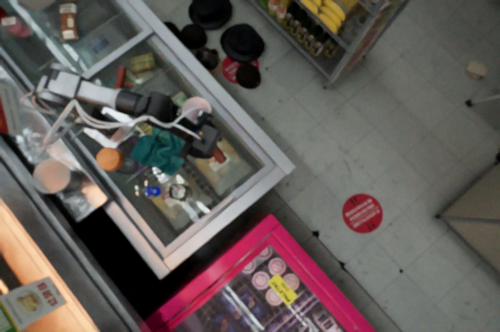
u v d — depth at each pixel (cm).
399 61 191.7
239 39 178.2
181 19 197.1
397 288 167.3
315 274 93.9
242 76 178.6
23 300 57.4
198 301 86.3
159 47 103.1
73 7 102.0
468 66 187.4
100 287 75.9
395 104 186.6
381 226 173.4
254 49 182.1
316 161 180.2
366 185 177.6
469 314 165.0
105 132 93.6
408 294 166.8
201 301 83.8
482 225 143.2
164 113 55.1
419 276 168.5
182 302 86.9
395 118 185.0
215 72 185.1
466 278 168.3
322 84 188.9
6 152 82.9
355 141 182.4
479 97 187.3
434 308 165.5
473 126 184.0
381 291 167.0
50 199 87.5
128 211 93.2
